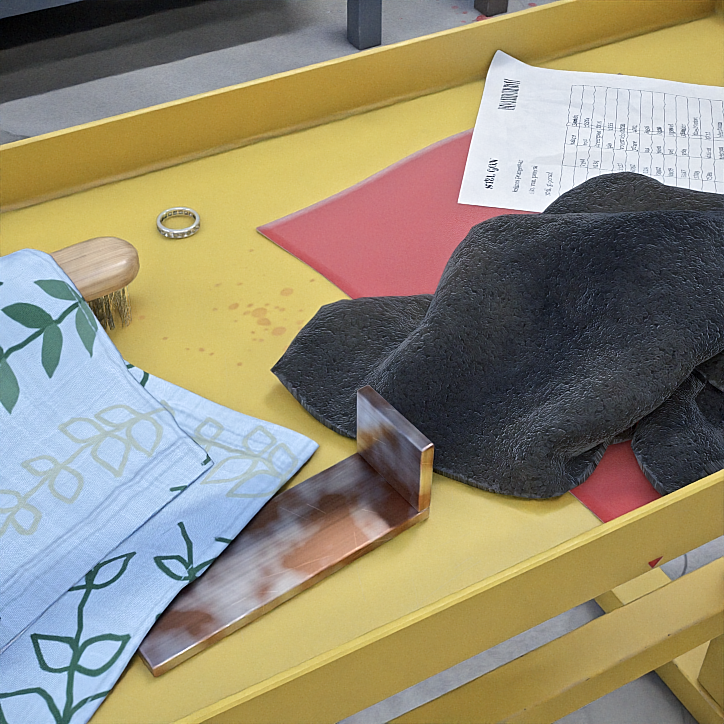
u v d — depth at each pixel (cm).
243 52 203.3
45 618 41.7
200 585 42.4
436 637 39.3
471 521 45.4
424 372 47.8
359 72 66.3
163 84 195.1
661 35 74.8
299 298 55.3
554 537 44.9
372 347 50.3
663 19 75.5
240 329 53.7
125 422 48.6
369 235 58.8
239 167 63.4
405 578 43.4
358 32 201.9
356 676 38.3
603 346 46.8
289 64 200.3
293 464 46.8
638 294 46.6
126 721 39.1
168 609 41.6
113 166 62.2
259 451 47.3
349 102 67.2
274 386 50.9
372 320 50.9
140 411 49.0
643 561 43.4
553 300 48.5
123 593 41.7
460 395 48.1
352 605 42.5
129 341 53.0
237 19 212.3
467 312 48.7
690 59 72.5
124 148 61.8
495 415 47.6
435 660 40.2
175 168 63.3
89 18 212.3
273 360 52.1
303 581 42.6
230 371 51.6
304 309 54.7
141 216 60.1
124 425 48.4
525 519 45.5
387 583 43.2
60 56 201.9
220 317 54.3
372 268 56.8
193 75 197.3
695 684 107.6
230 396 50.4
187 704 39.5
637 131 66.0
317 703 38.1
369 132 66.1
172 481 46.0
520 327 48.8
